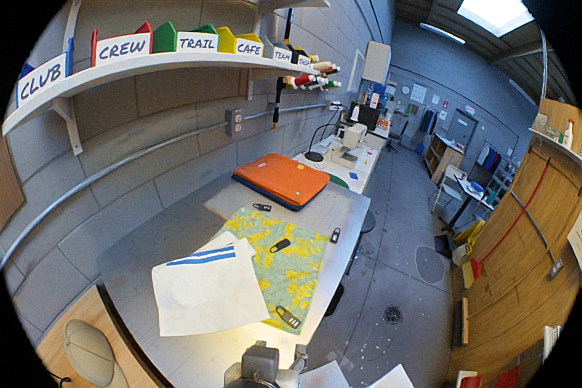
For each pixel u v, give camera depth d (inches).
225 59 10.40
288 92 36.41
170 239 17.53
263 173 28.48
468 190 63.02
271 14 19.95
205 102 20.69
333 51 44.44
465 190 61.75
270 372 3.14
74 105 6.10
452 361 25.47
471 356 19.68
